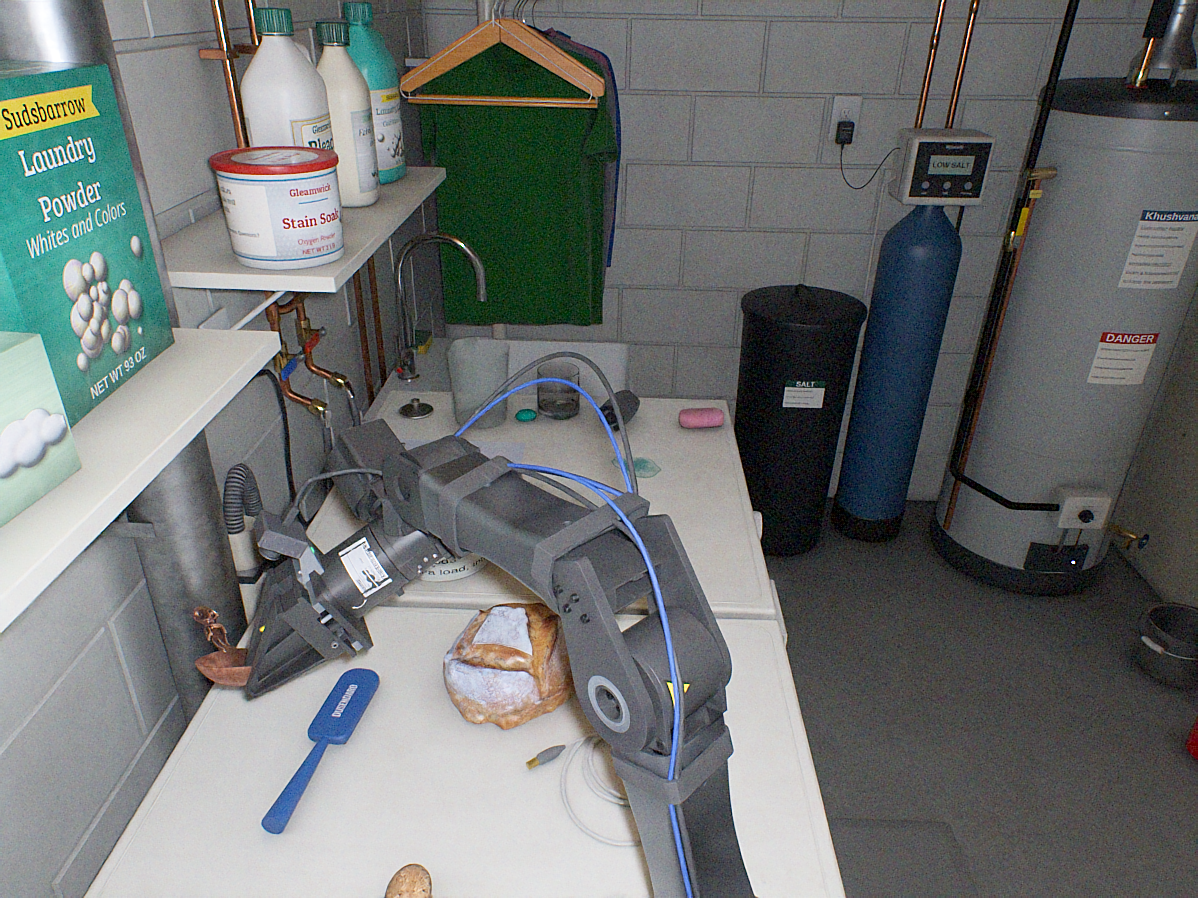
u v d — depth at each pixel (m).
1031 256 2.422
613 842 0.845
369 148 1.304
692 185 2.755
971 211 2.767
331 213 1.045
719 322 2.971
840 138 2.636
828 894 0.806
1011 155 2.684
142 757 1.142
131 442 0.645
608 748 0.952
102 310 0.701
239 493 1.276
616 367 2.354
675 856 0.541
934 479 3.239
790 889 0.810
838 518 3.078
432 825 0.863
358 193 1.311
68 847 0.995
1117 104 2.149
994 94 2.604
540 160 2.166
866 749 2.206
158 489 0.999
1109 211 2.240
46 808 0.955
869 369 2.792
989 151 2.420
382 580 0.719
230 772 0.917
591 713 0.536
